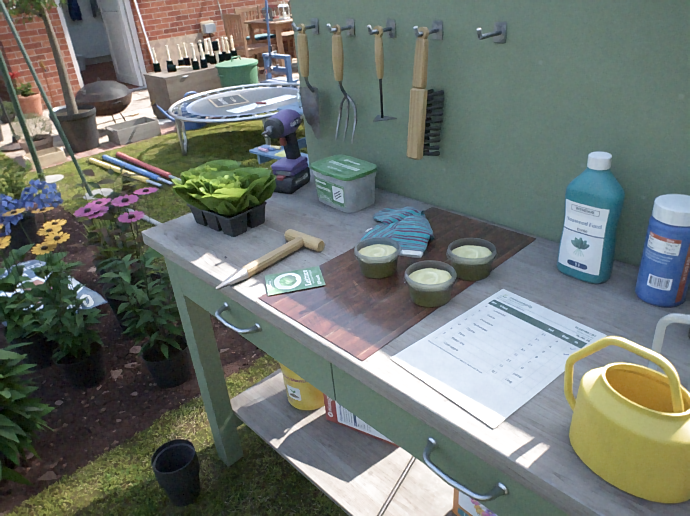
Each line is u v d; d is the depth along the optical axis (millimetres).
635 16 921
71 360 2151
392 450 1534
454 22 1176
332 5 1416
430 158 1373
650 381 682
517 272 1103
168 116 5502
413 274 1049
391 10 1285
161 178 4272
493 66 1149
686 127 929
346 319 1002
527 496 754
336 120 1577
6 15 3635
